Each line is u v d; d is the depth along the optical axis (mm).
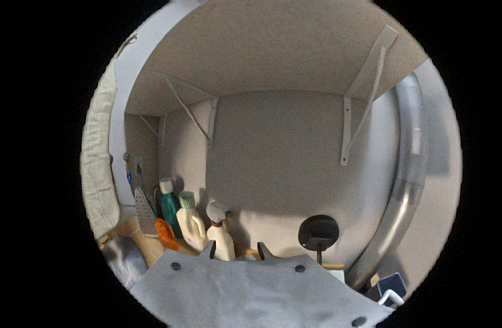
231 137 331
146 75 98
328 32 66
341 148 252
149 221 266
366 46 59
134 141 330
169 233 286
